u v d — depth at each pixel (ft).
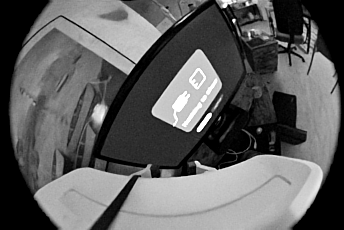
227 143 1.110
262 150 0.970
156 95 0.613
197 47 0.596
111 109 0.489
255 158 0.197
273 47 1.723
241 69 0.997
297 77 1.653
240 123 1.095
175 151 0.977
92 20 0.845
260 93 1.233
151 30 2.144
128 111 0.561
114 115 0.516
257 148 1.047
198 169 0.289
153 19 7.612
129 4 3.459
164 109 0.689
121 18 1.381
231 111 1.263
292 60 1.848
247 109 1.123
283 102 1.729
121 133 0.593
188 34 0.519
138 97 0.559
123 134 0.604
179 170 2.062
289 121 1.432
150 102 0.613
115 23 1.277
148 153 0.798
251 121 1.307
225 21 0.578
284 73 2.264
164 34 0.450
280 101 1.826
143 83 0.538
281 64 2.421
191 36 0.535
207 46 0.628
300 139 0.926
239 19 4.936
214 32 0.594
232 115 1.224
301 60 1.349
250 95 1.156
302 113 1.338
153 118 0.675
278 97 1.920
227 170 0.188
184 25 0.470
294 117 1.312
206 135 1.136
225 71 0.847
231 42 0.727
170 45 0.508
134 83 0.507
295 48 1.504
